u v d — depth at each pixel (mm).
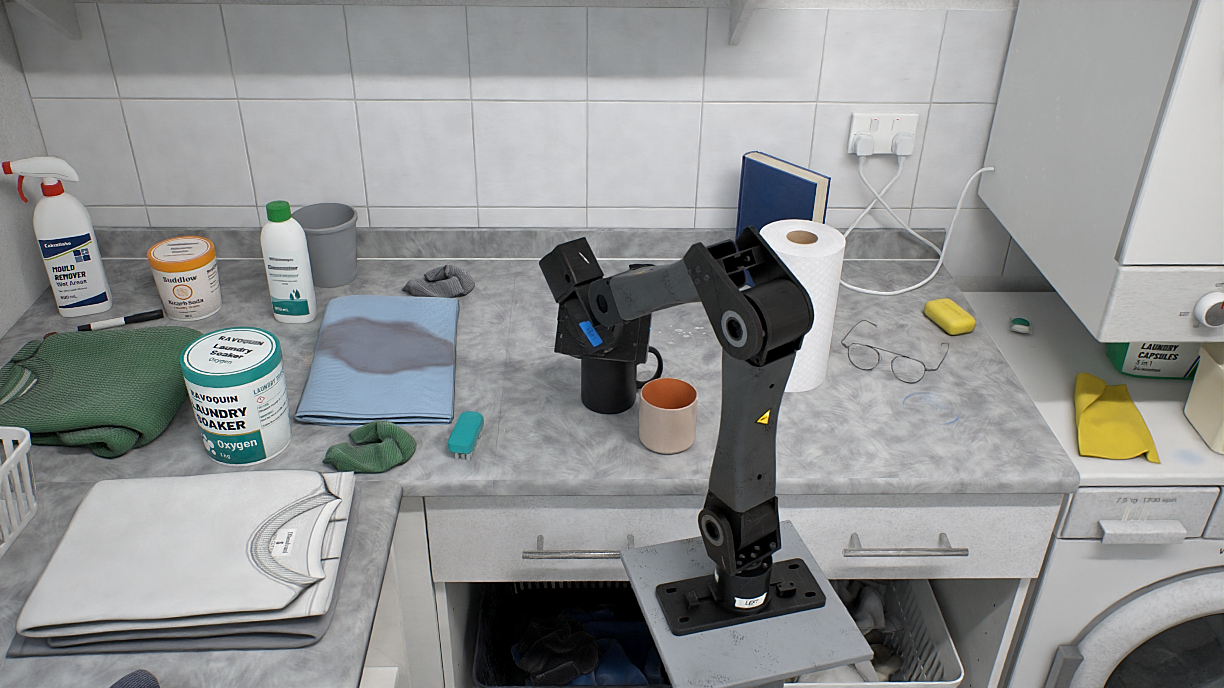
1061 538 1551
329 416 1477
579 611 2115
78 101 1762
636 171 1853
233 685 1083
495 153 1829
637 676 1870
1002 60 1762
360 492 1325
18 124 1720
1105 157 1406
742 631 1171
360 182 1852
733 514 1126
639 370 1609
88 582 1151
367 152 1822
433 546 1469
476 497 1424
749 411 1054
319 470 1389
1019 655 1683
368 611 1180
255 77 1747
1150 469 1495
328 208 1844
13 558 1239
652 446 1421
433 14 1699
